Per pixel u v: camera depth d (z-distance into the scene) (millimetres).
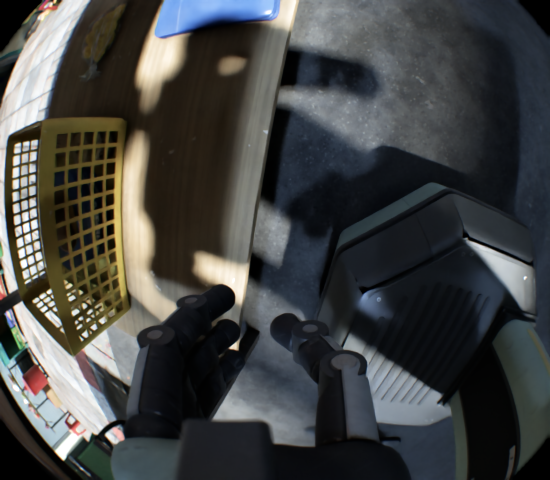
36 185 507
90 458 658
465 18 373
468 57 427
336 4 479
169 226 526
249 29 380
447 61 455
